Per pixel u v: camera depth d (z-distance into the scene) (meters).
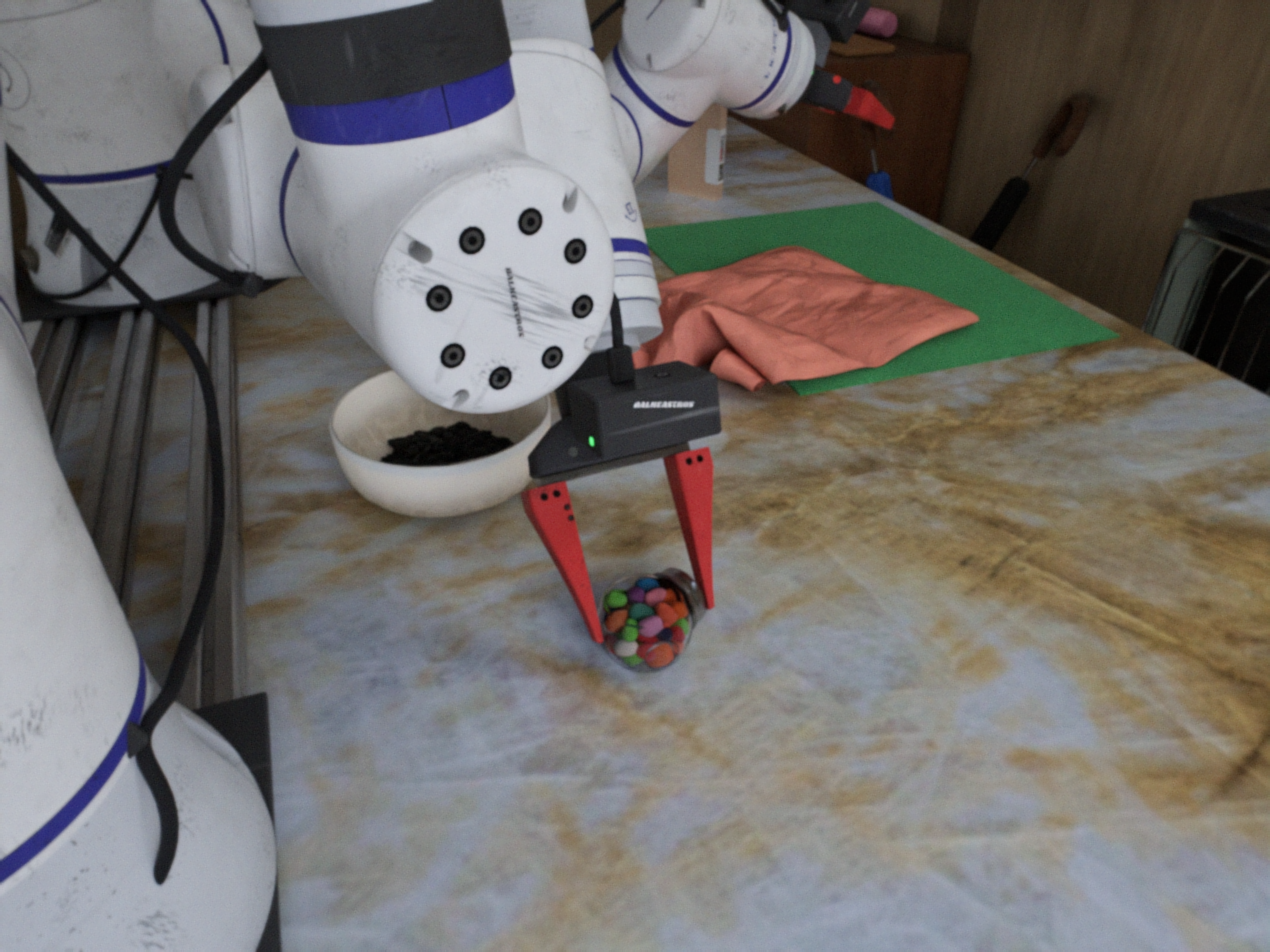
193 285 0.896
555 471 0.508
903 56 1.758
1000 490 0.683
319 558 0.614
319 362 0.850
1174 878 0.424
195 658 0.496
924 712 0.506
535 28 0.686
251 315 0.936
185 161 0.352
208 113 0.345
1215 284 1.066
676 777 0.469
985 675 0.529
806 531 0.641
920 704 0.510
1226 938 0.401
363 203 0.326
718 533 0.638
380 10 0.288
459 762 0.476
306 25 0.291
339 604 0.576
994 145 1.788
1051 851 0.435
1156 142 1.462
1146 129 1.473
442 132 0.316
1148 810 0.454
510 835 0.441
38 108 0.784
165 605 0.575
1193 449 0.732
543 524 0.506
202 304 0.884
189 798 0.339
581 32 0.706
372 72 0.297
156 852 0.316
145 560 0.611
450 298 0.320
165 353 0.864
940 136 1.869
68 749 0.275
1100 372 0.841
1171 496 0.678
